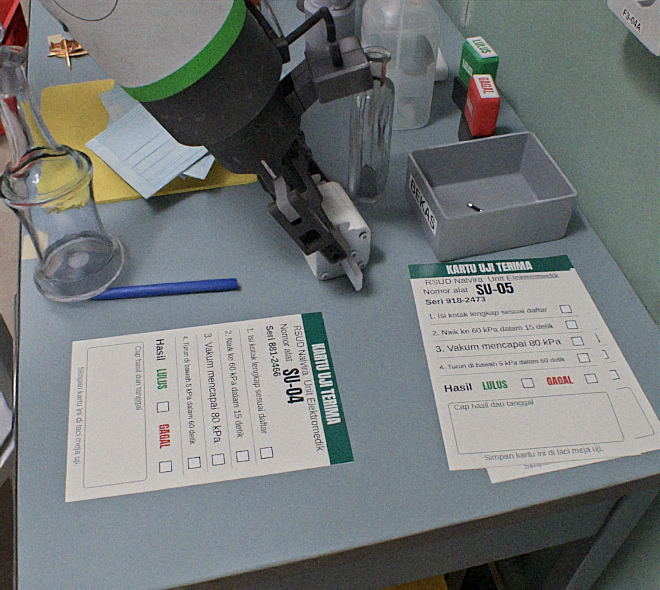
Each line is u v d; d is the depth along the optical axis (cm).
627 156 69.7
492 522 56.3
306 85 56.9
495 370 63.4
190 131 54.2
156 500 55.5
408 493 56.2
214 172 78.9
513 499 56.0
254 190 77.8
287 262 71.3
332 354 64.4
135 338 65.1
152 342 64.8
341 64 56.3
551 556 102.5
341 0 86.9
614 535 71.7
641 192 68.6
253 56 52.5
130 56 48.5
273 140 57.5
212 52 49.8
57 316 66.6
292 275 70.2
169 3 46.7
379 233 74.0
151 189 73.5
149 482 56.3
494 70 81.6
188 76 50.1
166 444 58.4
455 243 70.0
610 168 72.9
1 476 123.5
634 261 71.6
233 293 68.7
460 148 75.0
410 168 73.7
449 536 56.2
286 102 57.9
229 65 51.2
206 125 53.6
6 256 182.6
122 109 80.0
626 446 58.8
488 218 68.7
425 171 76.0
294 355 64.2
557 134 81.8
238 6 51.2
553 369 63.5
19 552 52.6
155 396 61.3
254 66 52.7
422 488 56.5
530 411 60.8
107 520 54.4
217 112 52.8
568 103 78.4
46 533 53.6
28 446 58.1
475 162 76.9
